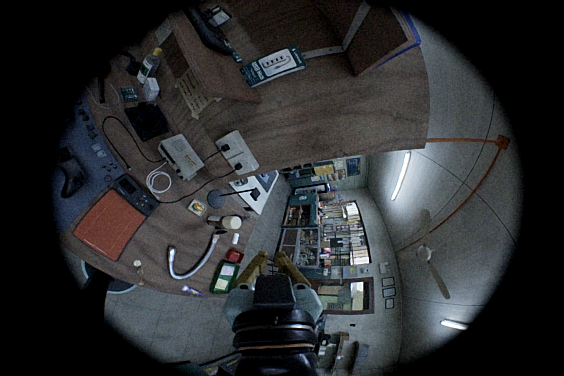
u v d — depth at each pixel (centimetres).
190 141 35.2
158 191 23.8
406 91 10.5
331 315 91.5
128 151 12.7
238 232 58.2
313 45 8.3
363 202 287.2
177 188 31.5
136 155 15.7
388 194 188.7
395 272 110.3
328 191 312.4
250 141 33.7
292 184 384.5
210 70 6.8
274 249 215.9
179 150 27.4
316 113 23.9
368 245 189.5
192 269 26.2
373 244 182.7
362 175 302.2
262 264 13.6
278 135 30.9
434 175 61.4
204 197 43.3
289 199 341.3
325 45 7.7
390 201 182.0
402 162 120.6
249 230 67.3
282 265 13.6
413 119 15.5
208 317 41.8
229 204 57.2
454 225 32.5
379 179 224.8
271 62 11.4
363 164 274.3
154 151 22.0
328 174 324.8
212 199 46.6
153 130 19.5
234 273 43.8
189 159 31.6
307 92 19.7
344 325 65.1
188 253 28.5
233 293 5.9
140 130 14.7
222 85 9.7
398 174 139.9
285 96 21.3
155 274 13.3
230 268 43.6
